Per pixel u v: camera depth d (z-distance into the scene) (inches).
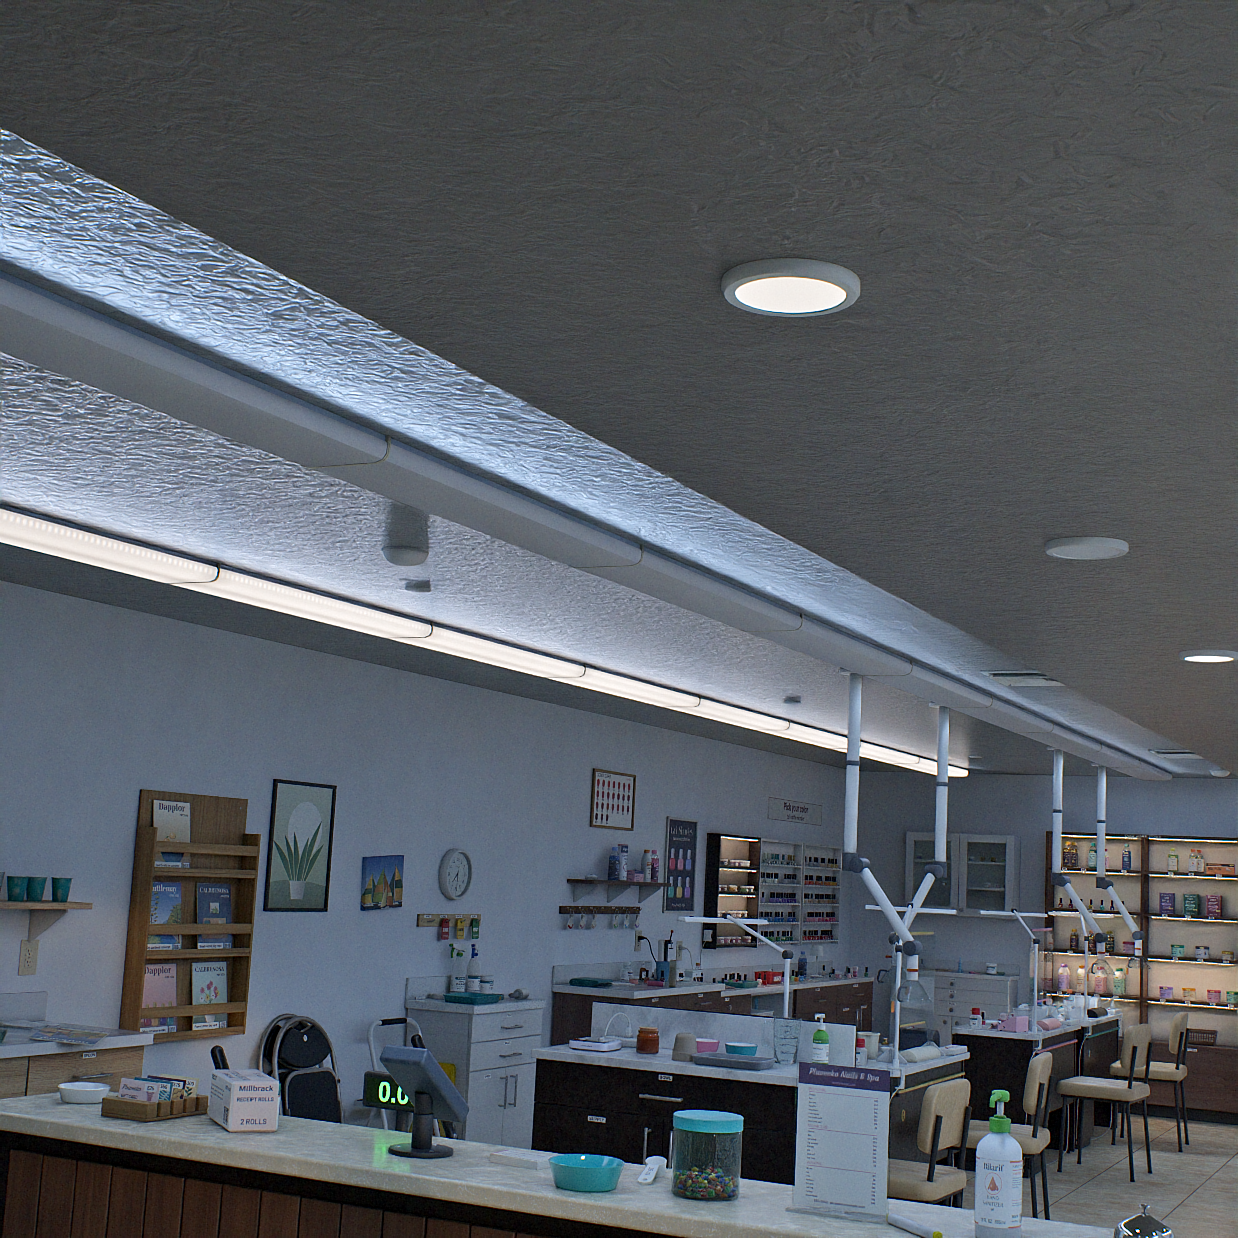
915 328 89.45
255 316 113.74
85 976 248.42
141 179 74.78
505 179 72.76
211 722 273.84
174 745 266.09
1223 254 76.97
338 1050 301.84
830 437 112.30
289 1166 101.98
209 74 64.30
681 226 77.03
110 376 121.68
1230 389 97.20
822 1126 93.82
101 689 252.43
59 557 214.21
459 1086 312.63
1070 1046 404.75
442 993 327.42
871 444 113.54
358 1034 307.18
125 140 70.72
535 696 358.37
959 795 529.31
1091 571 154.09
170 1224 108.04
